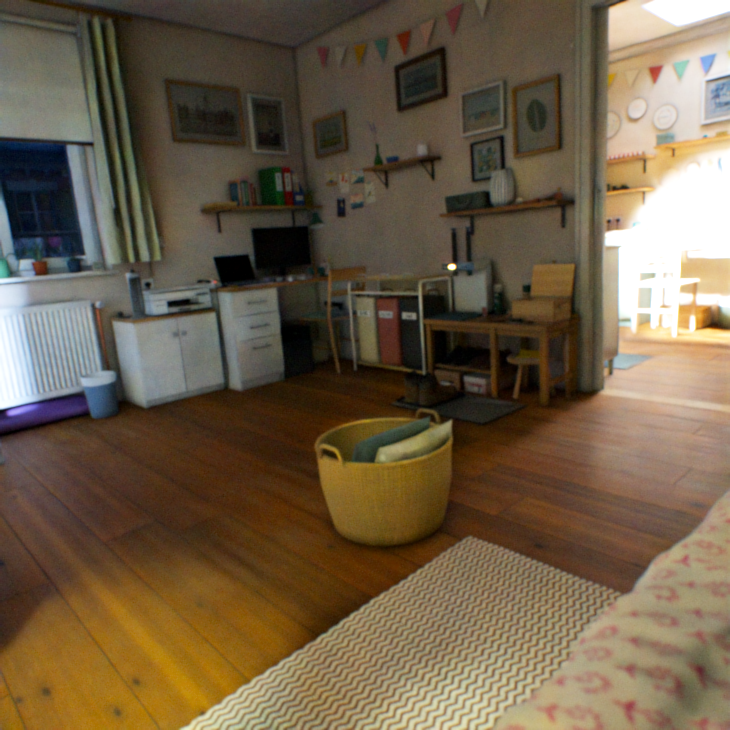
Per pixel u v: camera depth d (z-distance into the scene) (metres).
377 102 4.247
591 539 1.827
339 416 3.351
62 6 3.495
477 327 3.501
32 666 1.436
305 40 4.653
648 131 5.523
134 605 1.659
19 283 3.628
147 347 3.805
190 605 1.639
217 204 4.242
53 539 2.099
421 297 3.837
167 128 4.157
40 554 1.996
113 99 3.805
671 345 4.594
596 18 3.058
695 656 0.550
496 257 3.758
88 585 1.780
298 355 4.752
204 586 1.728
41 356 3.645
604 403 3.220
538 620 1.457
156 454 2.933
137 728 1.221
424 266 4.226
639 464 2.369
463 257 3.952
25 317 3.566
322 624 1.513
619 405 3.164
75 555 1.971
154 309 3.839
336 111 4.582
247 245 4.700
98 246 4.063
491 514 2.040
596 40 3.080
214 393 4.138
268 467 2.642
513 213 3.603
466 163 3.785
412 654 1.371
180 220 4.295
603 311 3.364
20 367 3.572
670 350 4.418
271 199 4.627
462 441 2.790
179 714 1.250
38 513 2.332
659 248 4.899
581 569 1.671
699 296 5.479
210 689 1.316
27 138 3.552
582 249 3.311
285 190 4.622
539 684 1.251
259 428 3.237
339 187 4.731
